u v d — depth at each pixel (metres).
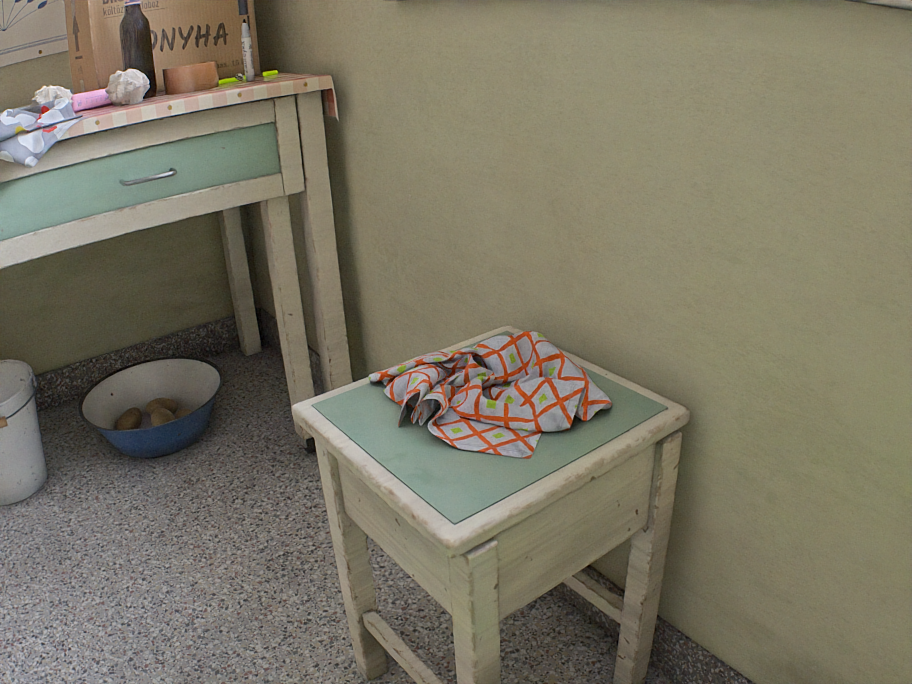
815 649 0.743
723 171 0.707
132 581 1.220
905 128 0.526
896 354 0.592
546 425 0.766
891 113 0.533
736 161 0.690
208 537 1.338
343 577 0.947
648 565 0.854
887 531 0.635
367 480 0.728
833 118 0.584
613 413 0.800
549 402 0.773
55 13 1.523
